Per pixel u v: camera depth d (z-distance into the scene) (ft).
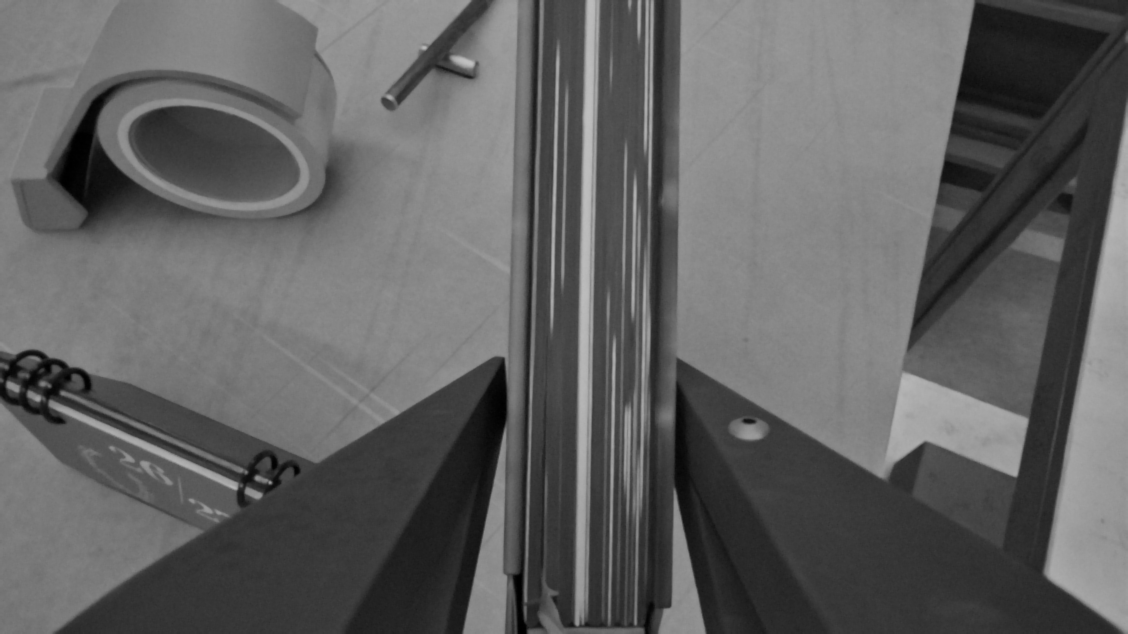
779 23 1.530
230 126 1.289
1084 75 1.870
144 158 1.188
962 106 4.089
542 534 0.320
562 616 0.299
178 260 1.297
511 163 1.381
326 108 1.219
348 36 1.529
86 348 1.225
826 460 0.240
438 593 0.272
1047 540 1.160
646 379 0.304
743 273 1.272
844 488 0.223
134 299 1.264
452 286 1.268
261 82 1.060
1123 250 1.376
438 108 1.442
